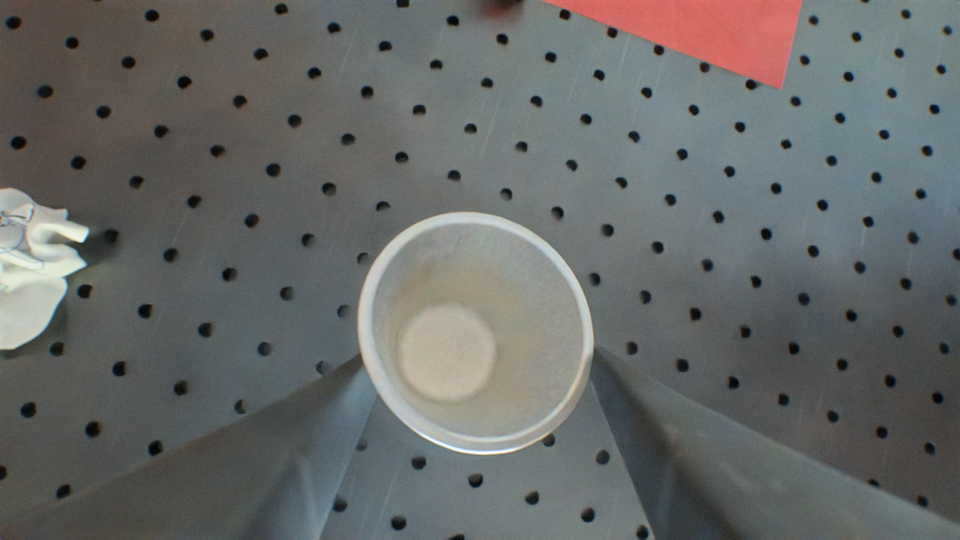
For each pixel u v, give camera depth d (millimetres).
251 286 348
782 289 392
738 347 381
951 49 446
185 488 62
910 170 422
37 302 325
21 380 323
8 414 319
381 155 372
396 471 340
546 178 384
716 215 404
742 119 411
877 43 438
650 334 375
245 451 71
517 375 143
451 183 375
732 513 57
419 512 338
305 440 76
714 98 411
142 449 325
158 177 352
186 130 359
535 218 378
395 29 389
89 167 348
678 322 379
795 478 63
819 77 426
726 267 390
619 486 355
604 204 386
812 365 385
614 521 351
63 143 348
